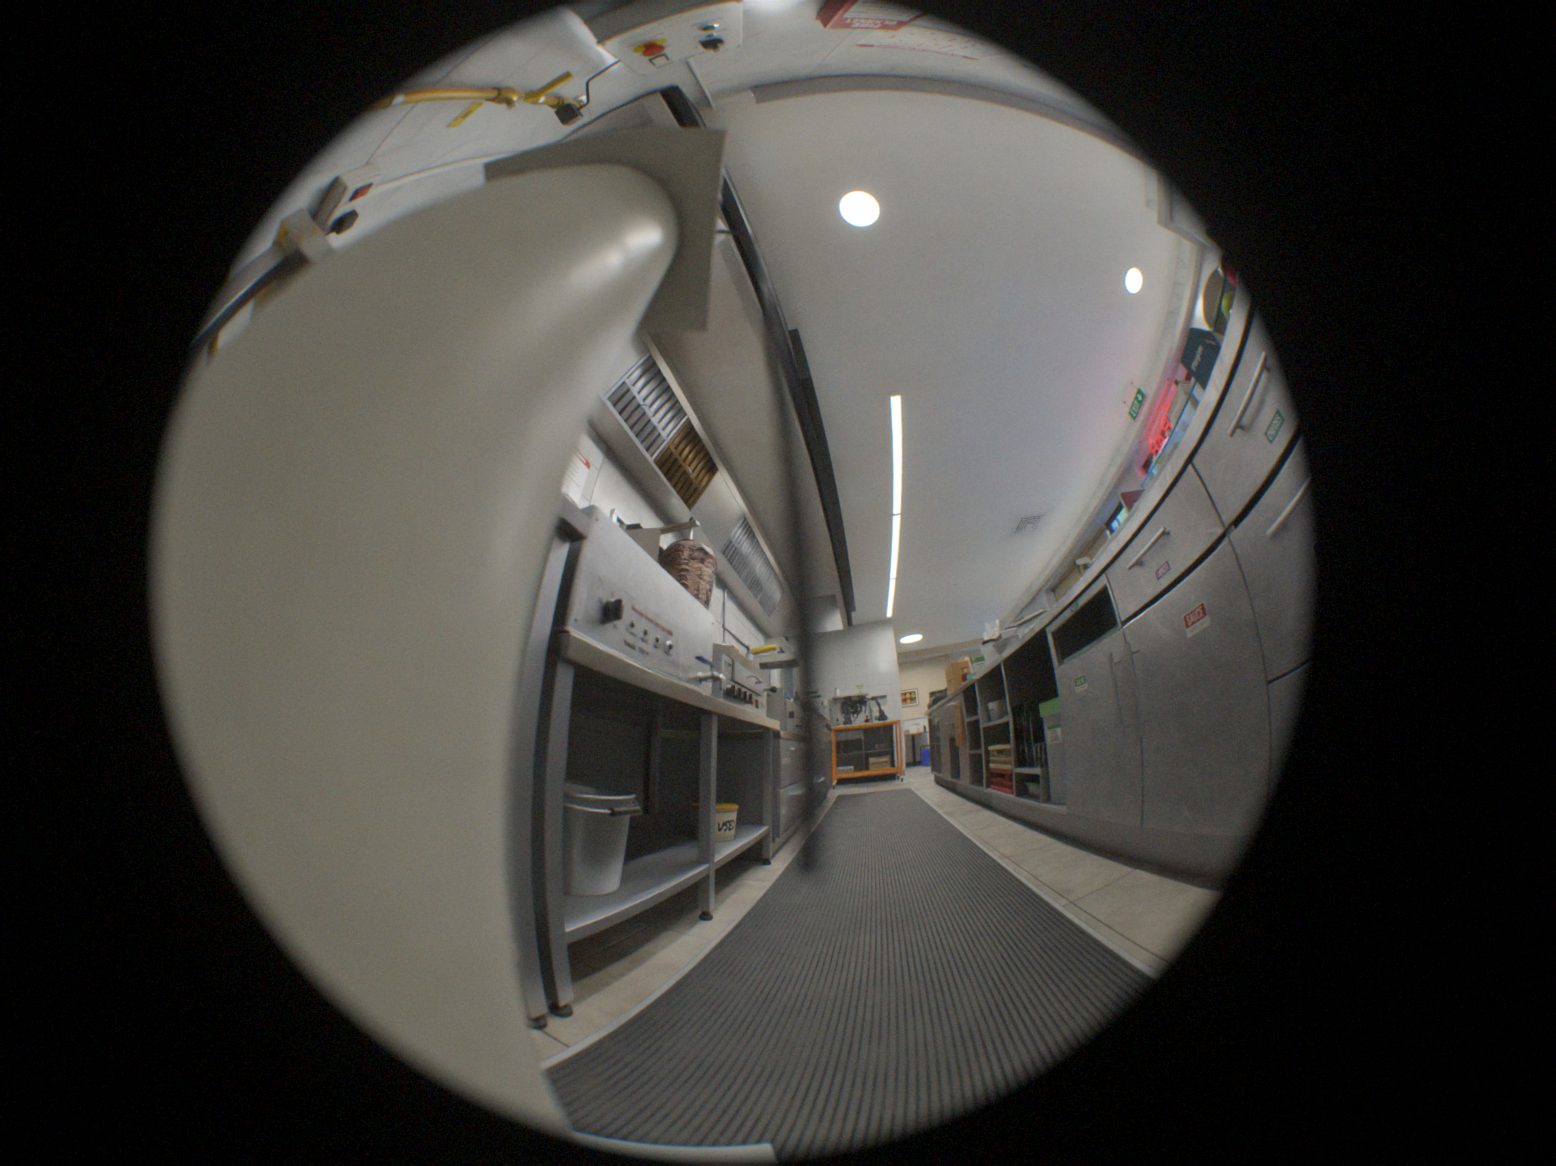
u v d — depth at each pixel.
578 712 1.314
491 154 0.325
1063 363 1.663
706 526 2.590
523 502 0.080
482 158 0.305
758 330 1.272
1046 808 0.866
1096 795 0.565
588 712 1.263
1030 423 2.262
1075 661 0.823
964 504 3.331
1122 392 1.617
